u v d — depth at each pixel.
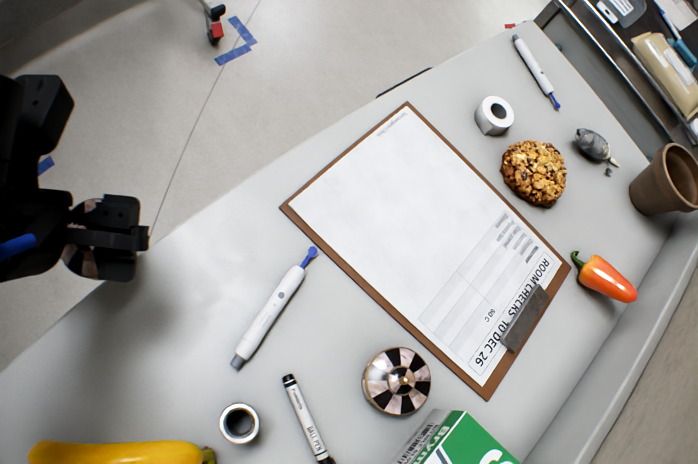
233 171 1.315
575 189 0.675
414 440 0.441
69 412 0.312
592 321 0.617
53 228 0.217
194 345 0.387
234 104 1.371
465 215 0.564
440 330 0.505
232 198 0.442
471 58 0.657
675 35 0.975
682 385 0.444
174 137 1.250
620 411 0.482
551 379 0.559
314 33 1.589
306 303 0.450
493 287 0.553
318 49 1.577
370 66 1.662
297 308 0.444
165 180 1.206
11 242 0.169
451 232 0.547
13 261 0.185
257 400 0.400
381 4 1.781
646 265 0.703
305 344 0.438
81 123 1.110
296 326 0.438
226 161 1.312
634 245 0.703
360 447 0.432
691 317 0.535
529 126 0.669
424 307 0.504
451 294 0.524
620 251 0.683
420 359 0.464
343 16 1.673
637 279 0.684
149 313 0.374
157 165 1.204
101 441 0.320
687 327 0.524
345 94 1.577
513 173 0.599
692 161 0.694
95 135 1.126
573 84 0.752
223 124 1.337
